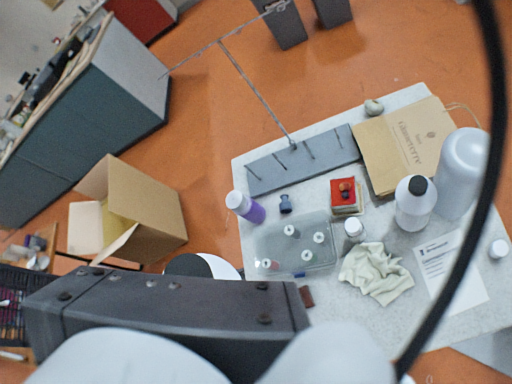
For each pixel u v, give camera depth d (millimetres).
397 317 444
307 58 1769
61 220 2757
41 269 1004
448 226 454
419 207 372
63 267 2383
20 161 2208
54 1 2632
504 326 343
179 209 1770
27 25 2782
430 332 69
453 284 68
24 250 1202
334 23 1727
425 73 1301
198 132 2015
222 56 2283
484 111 1072
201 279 127
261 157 731
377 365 51
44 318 83
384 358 53
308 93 1646
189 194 1815
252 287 122
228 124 1885
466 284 402
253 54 2075
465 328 376
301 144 668
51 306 84
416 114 525
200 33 2706
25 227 3458
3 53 2992
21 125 2065
